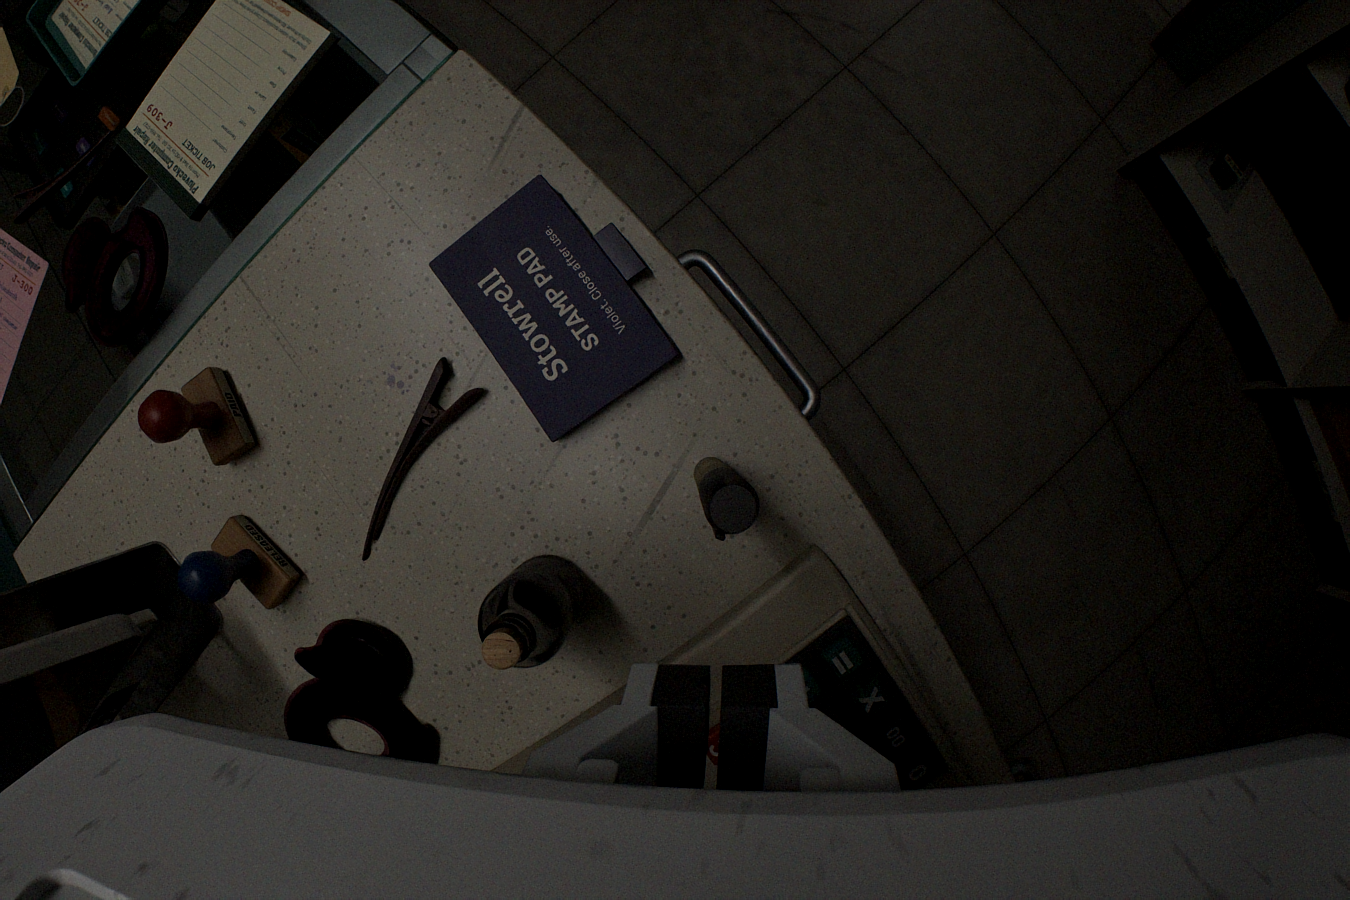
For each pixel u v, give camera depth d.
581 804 0.071
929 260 0.883
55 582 0.384
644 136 1.092
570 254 0.305
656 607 0.314
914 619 0.254
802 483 0.278
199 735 0.103
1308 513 0.450
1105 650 0.744
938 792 0.053
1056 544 0.801
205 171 0.403
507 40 1.183
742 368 0.287
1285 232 0.393
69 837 0.079
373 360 0.373
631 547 0.318
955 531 0.899
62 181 0.472
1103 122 0.655
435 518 0.364
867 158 0.912
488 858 0.066
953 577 0.903
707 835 0.060
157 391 0.363
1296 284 0.394
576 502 0.329
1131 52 0.580
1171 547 0.665
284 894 0.066
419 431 0.362
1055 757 0.790
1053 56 0.683
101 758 0.099
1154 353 0.667
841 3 0.880
